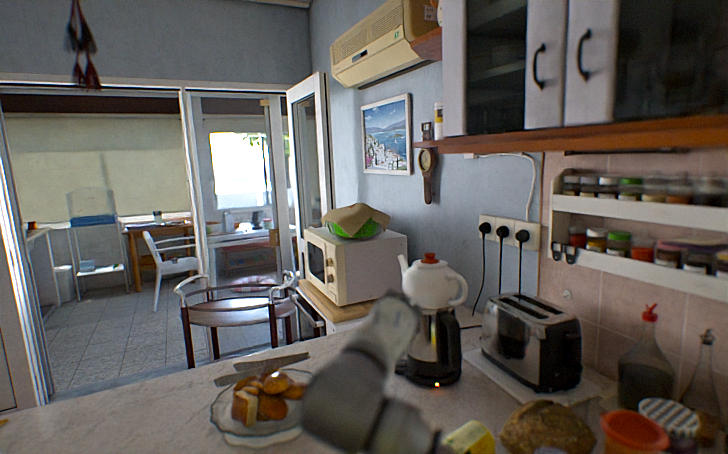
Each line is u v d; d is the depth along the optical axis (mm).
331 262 1702
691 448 685
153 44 2465
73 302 4471
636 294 982
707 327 854
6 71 2180
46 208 4539
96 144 4671
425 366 1054
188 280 2363
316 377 443
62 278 4428
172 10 2486
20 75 2209
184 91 2577
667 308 922
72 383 2810
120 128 4756
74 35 707
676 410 728
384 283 1791
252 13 2693
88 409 1014
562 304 1181
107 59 2373
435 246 1741
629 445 617
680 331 903
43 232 3999
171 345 3333
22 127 4355
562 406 834
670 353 927
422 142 1192
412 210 1879
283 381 908
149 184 4966
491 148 911
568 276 1151
